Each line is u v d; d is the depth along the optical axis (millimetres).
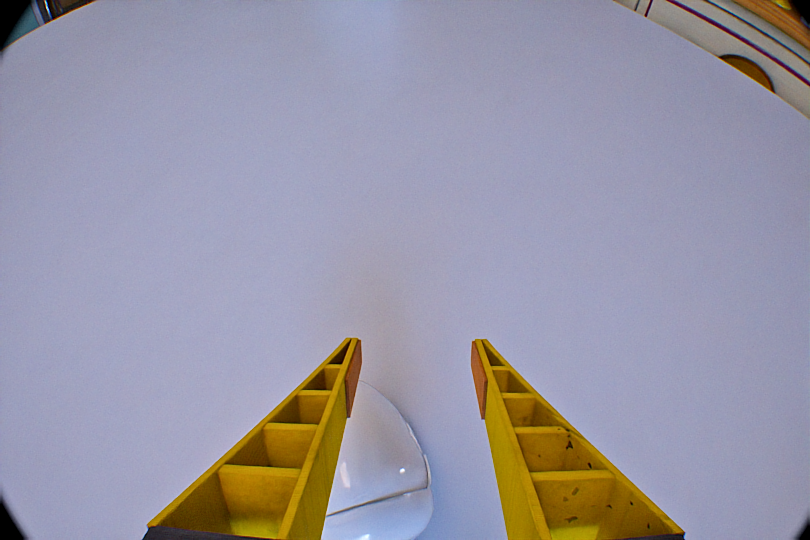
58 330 235
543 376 220
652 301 247
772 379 215
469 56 415
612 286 253
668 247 271
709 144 337
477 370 118
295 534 61
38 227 286
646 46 440
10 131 366
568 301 247
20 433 197
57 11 2003
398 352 229
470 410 210
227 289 253
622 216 287
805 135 355
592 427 204
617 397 213
